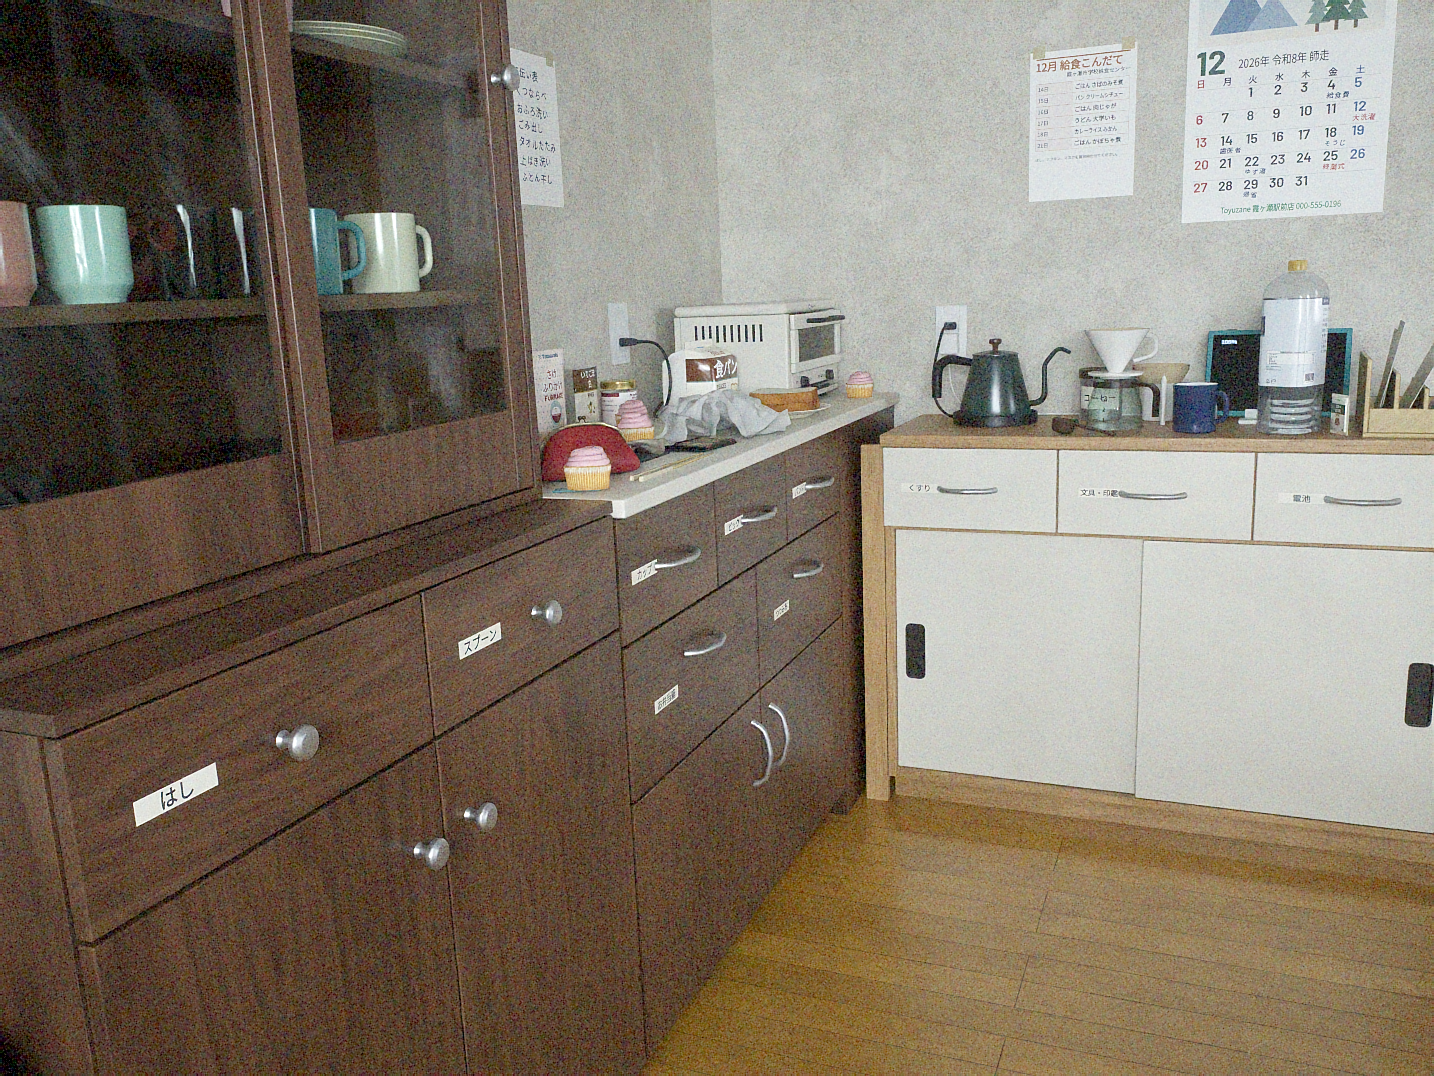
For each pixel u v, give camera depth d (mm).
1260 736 2226
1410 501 2032
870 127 2612
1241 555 2174
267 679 943
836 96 2627
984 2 2469
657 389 2524
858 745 2554
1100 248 2480
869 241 2665
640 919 1594
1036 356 2575
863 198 2650
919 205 2606
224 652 900
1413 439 2007
